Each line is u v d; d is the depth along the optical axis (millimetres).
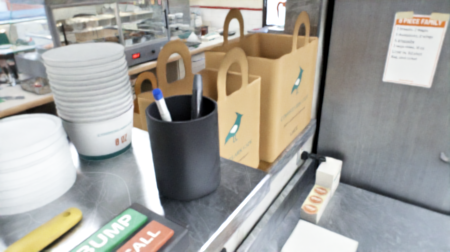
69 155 380
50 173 347
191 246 292
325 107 1215
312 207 1076
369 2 1001
